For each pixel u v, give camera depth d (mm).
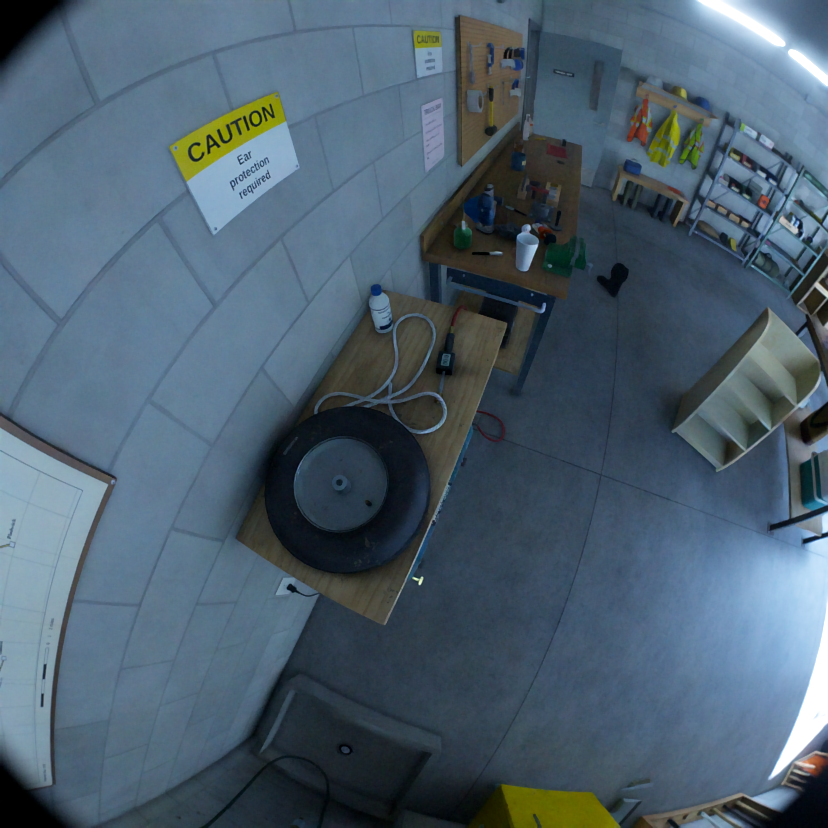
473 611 1438
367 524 664
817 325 1119
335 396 912
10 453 182
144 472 437
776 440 1597
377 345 983
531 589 1459
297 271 668
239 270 513
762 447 1598
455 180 1344
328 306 839
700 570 1333
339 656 1360
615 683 1134
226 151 354
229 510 700
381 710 1209
